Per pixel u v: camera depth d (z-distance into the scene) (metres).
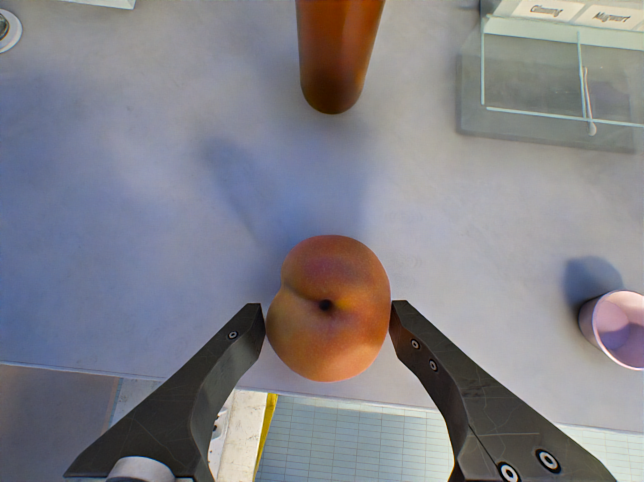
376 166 0.211
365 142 0.214
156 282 0.190
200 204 0.201
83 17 0.229
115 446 0.076
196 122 0.214
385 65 0.229
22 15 0.228
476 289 0.195
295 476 0.947
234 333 0.117
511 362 0.186
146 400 0.089
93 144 0.208
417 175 0.210
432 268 0.197
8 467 0.930
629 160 0.218
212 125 0.214
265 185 0.205
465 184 0.210
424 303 0.192
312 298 0.126
